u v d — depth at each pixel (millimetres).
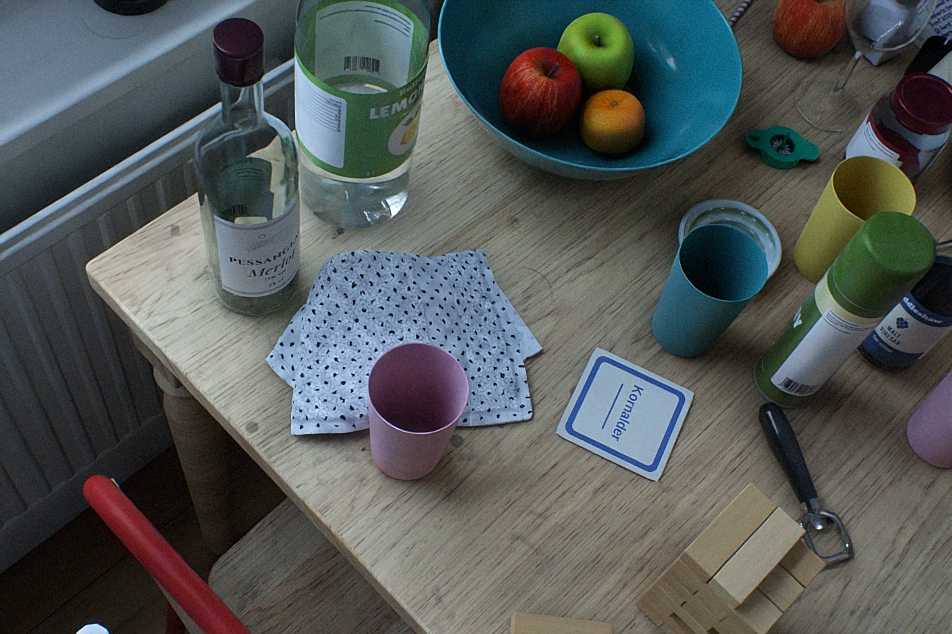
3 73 989
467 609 863
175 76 1106
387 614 1147
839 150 1139
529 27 1121
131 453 1598
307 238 1006
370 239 1014
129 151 1136
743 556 769
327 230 1013
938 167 1145
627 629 871
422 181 1053
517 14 1113
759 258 926
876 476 964
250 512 1648
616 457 939
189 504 1642
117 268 966
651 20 1118
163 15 1045
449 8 1036
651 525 915
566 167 970
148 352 1062
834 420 985
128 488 1641
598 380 972
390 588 863
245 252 869
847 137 1149
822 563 790
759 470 952
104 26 1029
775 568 784
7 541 1506
